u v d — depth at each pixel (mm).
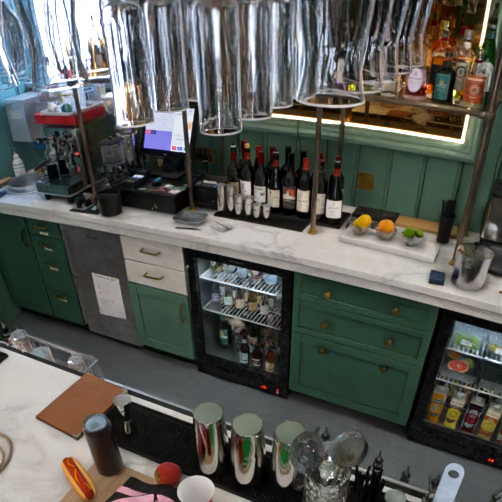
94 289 3076
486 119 1706
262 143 2620
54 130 2628
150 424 1341
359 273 2121
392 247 2212
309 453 1037
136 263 2730
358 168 2478
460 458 2568
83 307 3259
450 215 2212
